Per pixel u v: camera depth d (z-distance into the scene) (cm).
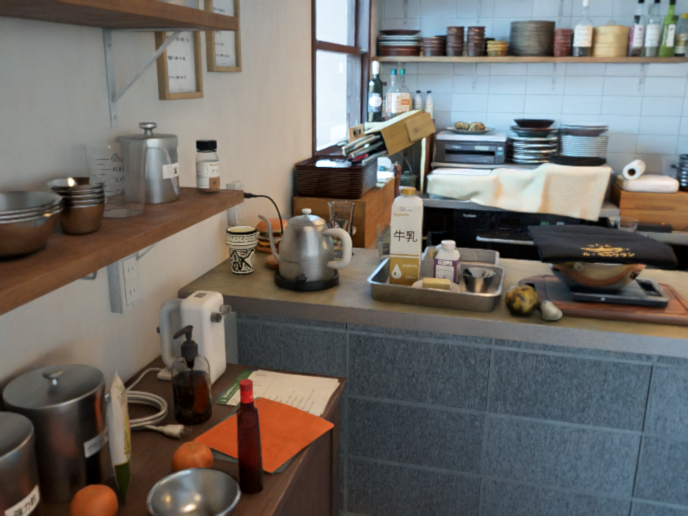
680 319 133.6
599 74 342.6
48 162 106.5
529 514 182.5
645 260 130.6
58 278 77.6
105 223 100.7
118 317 129.8
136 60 129.1
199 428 116.3
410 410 183.1
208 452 101.7
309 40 236.7
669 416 165.3
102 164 100.3
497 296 150.9
